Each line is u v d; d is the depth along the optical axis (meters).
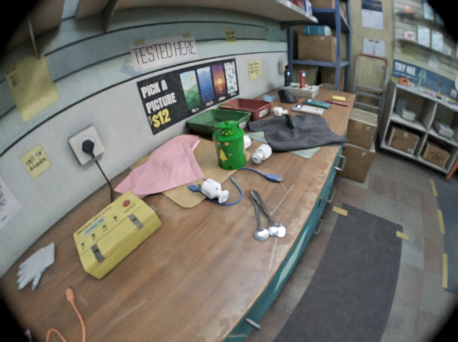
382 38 1.174
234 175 0.445
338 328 0.589
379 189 1.273
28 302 0.158
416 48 0.931
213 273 0.257
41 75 0.228
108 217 0.313
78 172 0.409
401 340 0.375
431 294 0.476
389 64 1.308
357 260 0.866
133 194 0.364
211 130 0.610
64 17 0.197
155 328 0.185
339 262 0.889
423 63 0.967
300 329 0.641
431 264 0.623
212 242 0.304
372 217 1.077
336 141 0.497
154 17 0.397
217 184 0.372
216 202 0.377
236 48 0.733
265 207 0.353
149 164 0.504
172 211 0.373
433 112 0.985
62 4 0.130
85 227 0.294
